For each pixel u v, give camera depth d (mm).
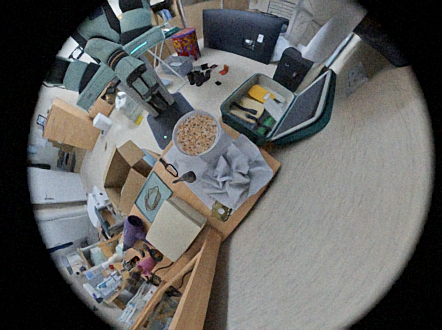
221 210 357
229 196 354
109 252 271
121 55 97
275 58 1216
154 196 356
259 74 618
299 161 286
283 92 643
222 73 1294
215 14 734
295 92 782
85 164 1102
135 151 488
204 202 360
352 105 132
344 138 137
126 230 256
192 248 312
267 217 250
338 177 118
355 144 104
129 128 1192
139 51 209
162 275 297
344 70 193
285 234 151
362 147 88
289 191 241
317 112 246
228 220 352
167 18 669
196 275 124
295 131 321
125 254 301
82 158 1121
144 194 356
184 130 342
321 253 70
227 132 396
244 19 734
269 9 982
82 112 709
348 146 120
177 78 1310
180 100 949
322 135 228
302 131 299
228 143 389
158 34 196
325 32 60
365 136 85
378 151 57
